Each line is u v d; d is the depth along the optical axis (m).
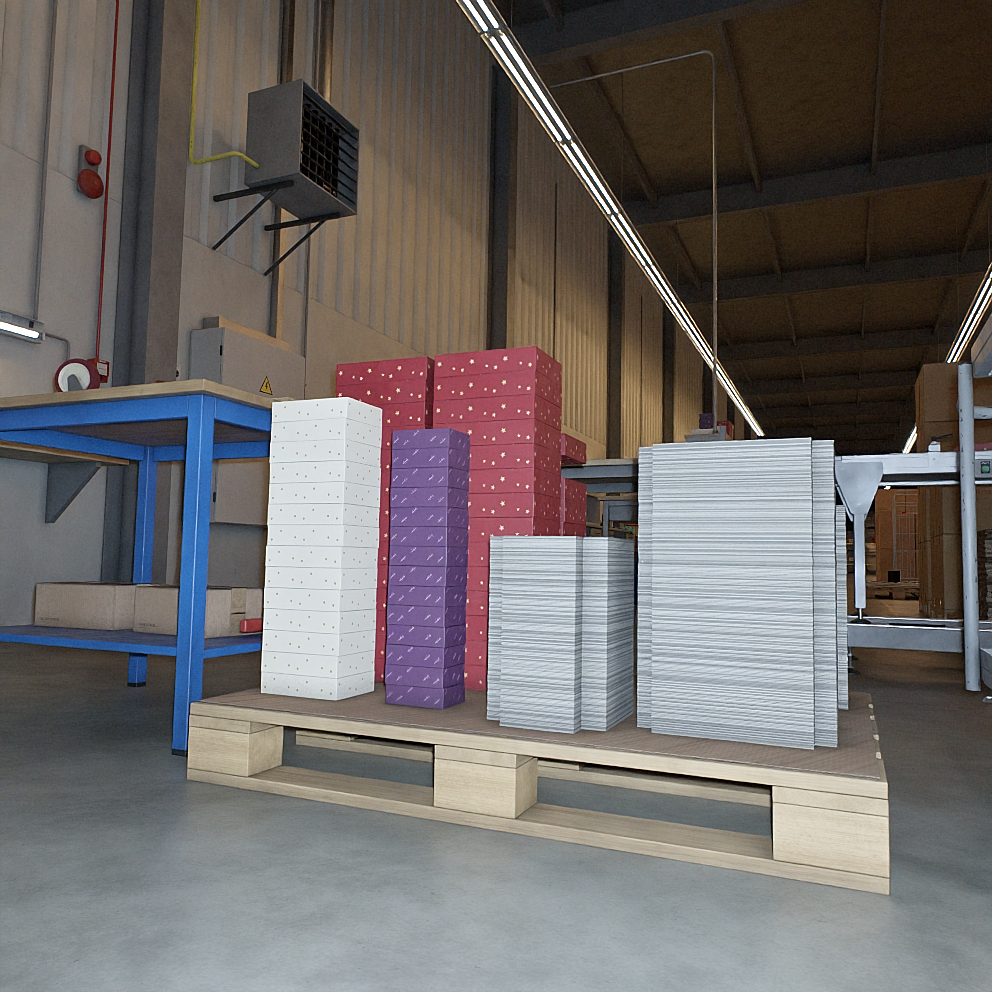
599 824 1.238
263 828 1.256
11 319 3.890
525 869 1.109
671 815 1.358
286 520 1.636
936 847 1.227
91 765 1.608
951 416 6.893
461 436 1.574
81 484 4.008
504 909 0.981
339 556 1.577
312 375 6.161
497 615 1.408
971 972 0.849
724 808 1.403
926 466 3.152
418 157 7.805
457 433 1.558
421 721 1.372
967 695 2.703
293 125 4.921
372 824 1.284
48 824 1.256
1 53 3.910
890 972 0.846
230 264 5.353
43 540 4.082
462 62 8.677
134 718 2.072
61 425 1.918
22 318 3.943
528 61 5.780
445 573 1.504
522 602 1.348
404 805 1.331
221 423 2.139
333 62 6.470
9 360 3.928
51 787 1.453
